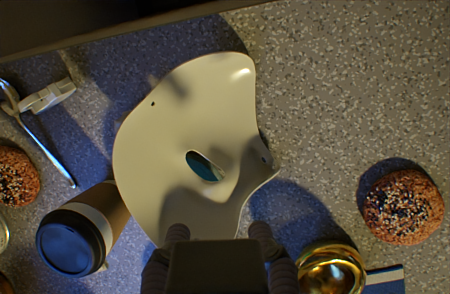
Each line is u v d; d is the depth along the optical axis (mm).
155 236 419
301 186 472
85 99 498
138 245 540
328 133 449
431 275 470
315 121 448
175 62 462
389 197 439
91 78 488
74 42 591
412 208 438
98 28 1098
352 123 441
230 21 438
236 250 173
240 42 442
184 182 443
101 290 575
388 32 408
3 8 806
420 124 426
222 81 439
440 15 394
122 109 491
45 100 466
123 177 403
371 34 412
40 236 430
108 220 450
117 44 470
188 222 435
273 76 444
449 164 431
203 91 437
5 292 593
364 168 451
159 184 431
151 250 538
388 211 443
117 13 1192
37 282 597
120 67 477
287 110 451
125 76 479
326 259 440
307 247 478
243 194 443
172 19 553
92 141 512
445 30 396
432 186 432
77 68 489
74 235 421
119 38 468
